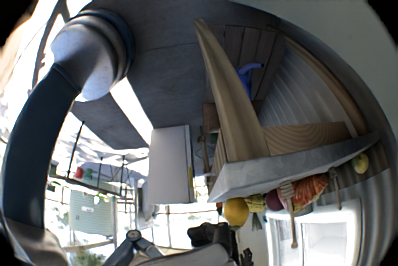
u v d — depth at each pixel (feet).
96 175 9.955
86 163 7.654
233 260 0.328
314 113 1.646
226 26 1.504
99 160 7.311
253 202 1.704
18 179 0.444
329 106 1.264
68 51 1.072
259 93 2.863
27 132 0.701
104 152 6.327
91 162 7.532
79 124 3.931
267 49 1.837
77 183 3.053
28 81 1.350
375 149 0.509
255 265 3.743
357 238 0.469
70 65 1.303
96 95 2.071
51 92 1.116
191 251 0.315
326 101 1.304
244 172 0.430
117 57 1.709
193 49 2.455
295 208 0.687
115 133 4.891
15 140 0.477
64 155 6.148
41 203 0.743
